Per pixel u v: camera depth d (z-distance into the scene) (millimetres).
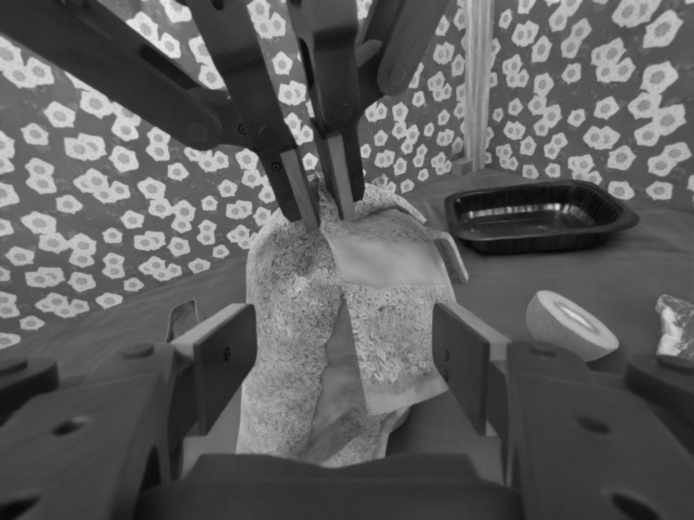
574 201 390
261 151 95
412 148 532
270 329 129
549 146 455
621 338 234
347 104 89
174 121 78
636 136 356
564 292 284
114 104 344
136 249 421
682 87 308
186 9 333
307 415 151
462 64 499
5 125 316
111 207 387
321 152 108
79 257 397
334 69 81
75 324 421
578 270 304
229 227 461
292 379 138
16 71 303
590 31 357
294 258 124
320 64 79
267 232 140
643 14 313
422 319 102
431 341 102
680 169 333
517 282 308
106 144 357
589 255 319
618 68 347
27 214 356
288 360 133
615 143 378
